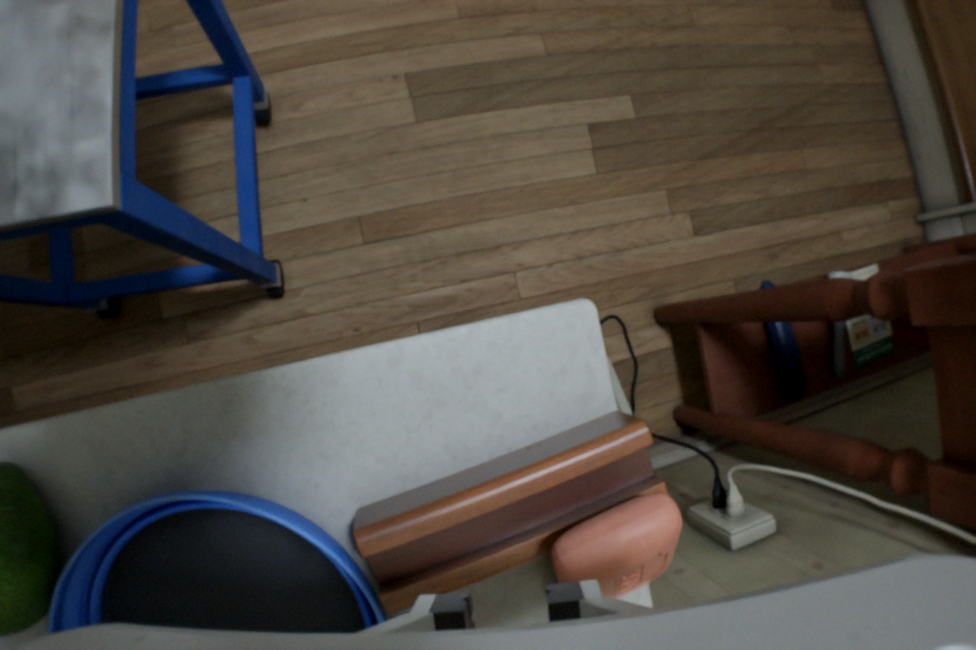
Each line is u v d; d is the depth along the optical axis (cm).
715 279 119.0
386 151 107.1
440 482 27.5
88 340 96.3
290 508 27.0
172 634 9.7
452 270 109.0
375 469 27.8
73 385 95.5
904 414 92.0
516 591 29.0
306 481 27.2
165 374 99.1
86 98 34.5
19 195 33.5
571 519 25.9
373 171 106.6
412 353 28.2
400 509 25.1
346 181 105.7
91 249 96.6
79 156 34.4
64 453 24.9
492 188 110.7
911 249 127.3
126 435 25.6
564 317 29.6
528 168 112.0
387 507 26.1
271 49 103.2
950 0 113.5
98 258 96.8
